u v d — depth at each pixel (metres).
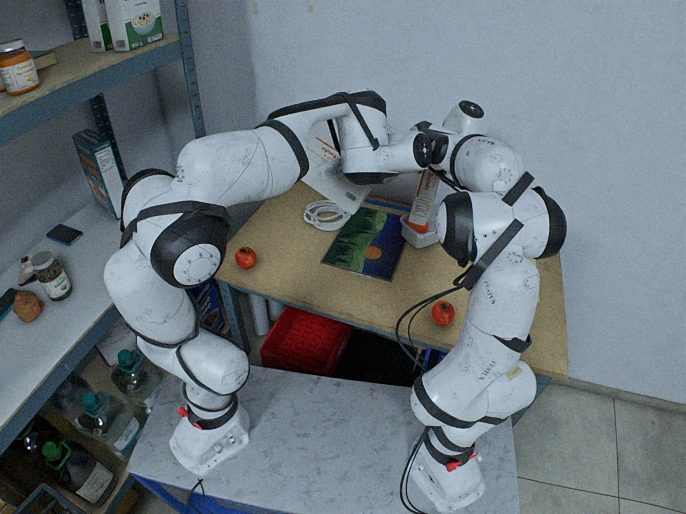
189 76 1.058
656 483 1.411
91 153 1.120
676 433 1.588
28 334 0.900
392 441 0.967
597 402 1.769
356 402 1.052
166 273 0.483
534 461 1.560
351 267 1.239
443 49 1.127
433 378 0.681
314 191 1.569
